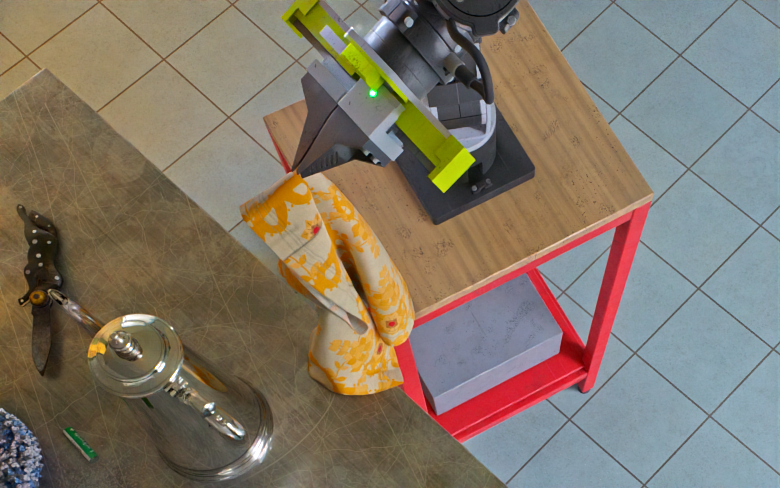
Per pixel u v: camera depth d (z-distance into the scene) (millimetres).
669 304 1880
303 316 949
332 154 667
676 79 2024
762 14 2069
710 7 2073
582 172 1119
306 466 906
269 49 2035
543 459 1789
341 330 849
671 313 1875
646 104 2007
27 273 942
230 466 883
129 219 977
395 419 920
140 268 962
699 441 1801
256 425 882
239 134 1978
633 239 1210
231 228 1918
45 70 1023
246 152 1967
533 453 1792
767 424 1811
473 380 1577
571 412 1815
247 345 940
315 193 707
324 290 752
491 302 1607
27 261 963
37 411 919
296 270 733
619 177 1118
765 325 1869
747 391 1830
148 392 712
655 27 2059
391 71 629
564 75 1155
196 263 964
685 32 2056
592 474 1781
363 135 645
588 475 1780
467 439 1681
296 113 1137
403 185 1112
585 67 2031
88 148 999
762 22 2063
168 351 717
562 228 1099
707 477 1781
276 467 905
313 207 701
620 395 1826
